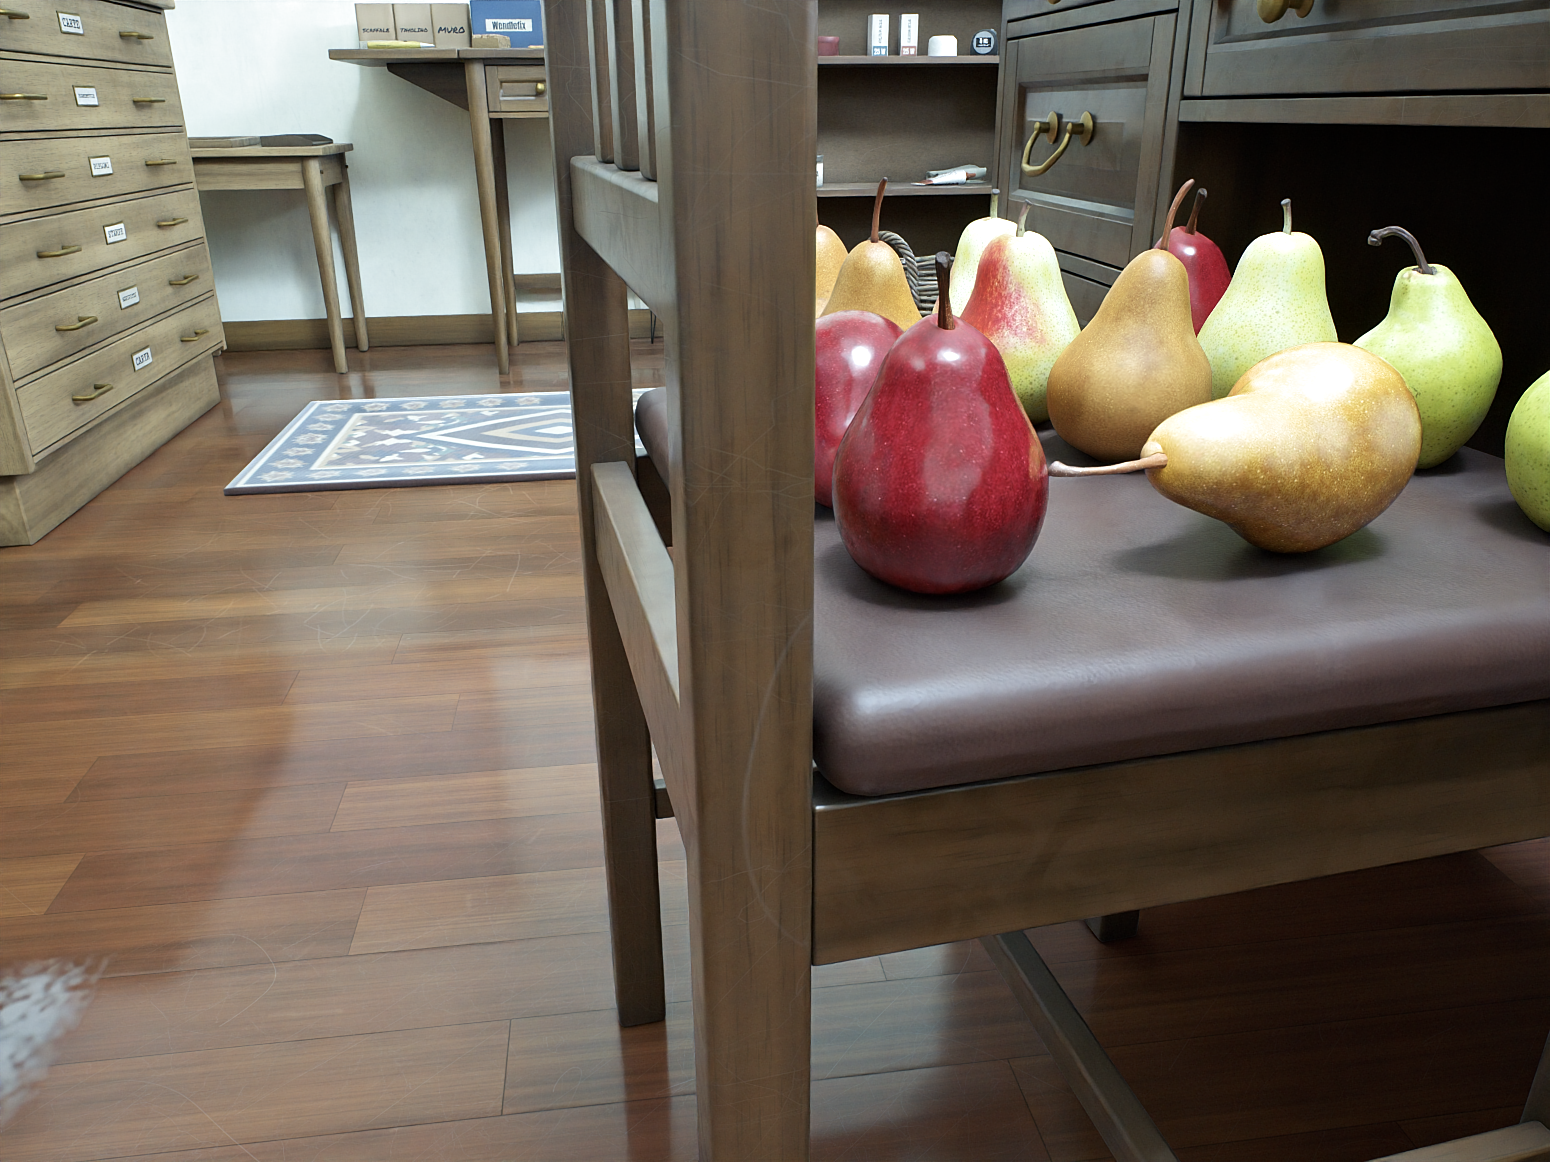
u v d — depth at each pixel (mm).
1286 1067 808
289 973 905
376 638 1481
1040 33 1078
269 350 3299
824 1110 777
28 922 964
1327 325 566
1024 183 1151
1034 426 602
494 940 939
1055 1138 754
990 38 3023
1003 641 360
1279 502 389
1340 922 951
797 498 299
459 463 2192
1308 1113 770
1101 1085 548
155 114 2331
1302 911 964
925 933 371
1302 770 384
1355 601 387
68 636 1495
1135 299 506
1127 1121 528
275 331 3281
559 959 917
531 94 2734
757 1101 374
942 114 3284
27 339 1768
